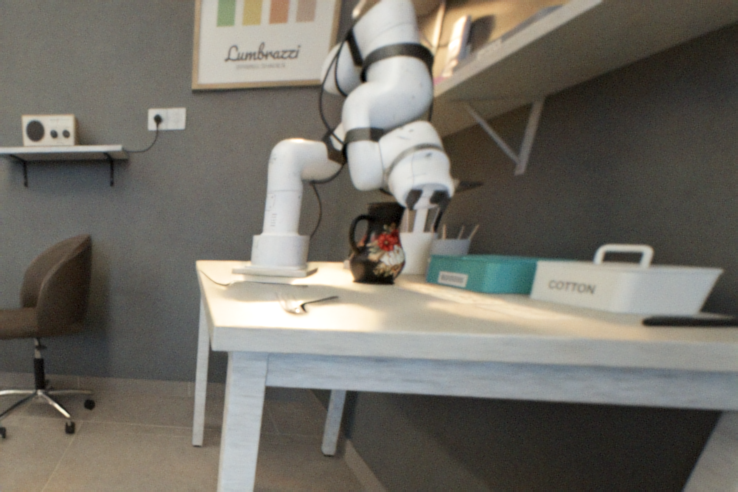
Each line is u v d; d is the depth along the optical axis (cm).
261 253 97.5
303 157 91.0
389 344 40.0
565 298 56.0
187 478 149.4
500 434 85.1
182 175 193.3
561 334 38.7
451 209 104.8
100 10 177.6
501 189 88.2
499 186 88.8
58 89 189.3
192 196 195.5
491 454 87.3
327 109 177.4
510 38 63.5
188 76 180.7
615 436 62.6
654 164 59.1
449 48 105.1
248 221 195.5
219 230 198.6
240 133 184.7
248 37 172.3
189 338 217.2
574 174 71.4
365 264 77.4
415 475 115.0
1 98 193.8
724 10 48.4
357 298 60.9
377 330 39.9
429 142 60.2
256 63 174.8
